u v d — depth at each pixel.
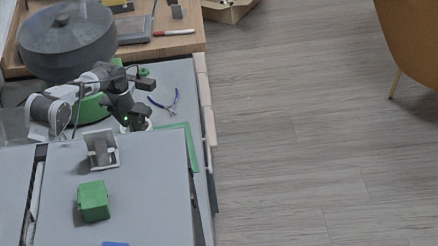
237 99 3.652
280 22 4.126
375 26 3.898
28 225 1.504
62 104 1.737
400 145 3.154
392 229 2.806
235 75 3.816
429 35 2.825
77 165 1.593
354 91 3.508
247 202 3.080
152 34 2.633
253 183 3.162
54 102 1.746
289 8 4.223
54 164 1.612
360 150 3.182
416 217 2.827
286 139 3.340
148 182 1.501
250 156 3.301
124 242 1.383
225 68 3.886
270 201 3.057
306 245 2.833
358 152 3.175
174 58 2.602
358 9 4.062
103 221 1.440
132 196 1.478
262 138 3.381
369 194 2.971
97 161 1.581
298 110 3.484
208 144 2.309
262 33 4.076
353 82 3.563
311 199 3.017
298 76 3.695
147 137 1.618
